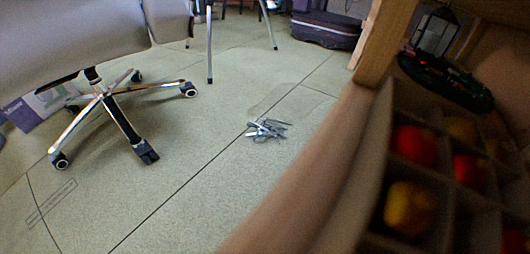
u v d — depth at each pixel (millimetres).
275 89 854
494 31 302
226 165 565
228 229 426
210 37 734
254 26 1677
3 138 548
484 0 156
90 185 478
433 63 392
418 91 185
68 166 517
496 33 292
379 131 143
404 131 135
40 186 440
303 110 754
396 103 216
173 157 578
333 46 1245
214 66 1011
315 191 155
